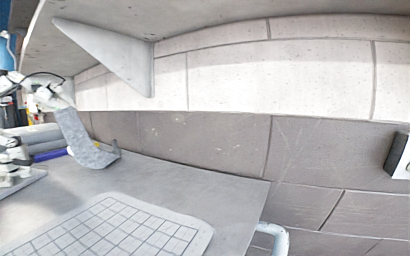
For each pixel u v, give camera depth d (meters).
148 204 0.227
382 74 0.174
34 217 0.148
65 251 0.105
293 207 0.318
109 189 0.267
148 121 0.478
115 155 0.395
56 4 0.140
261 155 0.332
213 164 0.401
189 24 0.291
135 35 0.330
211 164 0.404
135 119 0.508
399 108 0.170
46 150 0.458
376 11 0.133
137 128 0.514
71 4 0.152
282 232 0.211
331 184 0.264
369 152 0.215
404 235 0.167
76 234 0.136
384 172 0.201
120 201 0.228
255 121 0.321
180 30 0.323
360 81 0.199
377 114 0.196
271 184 0.336
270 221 0.358
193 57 0.349
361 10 0.145
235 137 0.353
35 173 0.268
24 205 0.167
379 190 0.208
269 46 0.263
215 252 0.132
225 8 0.220
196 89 0.368
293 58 0.249
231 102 0.336
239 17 0.253
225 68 0.320
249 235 0.157
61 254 0.099
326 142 0.258
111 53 0.305
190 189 0.283
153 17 0.247
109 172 0.343
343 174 0.249
